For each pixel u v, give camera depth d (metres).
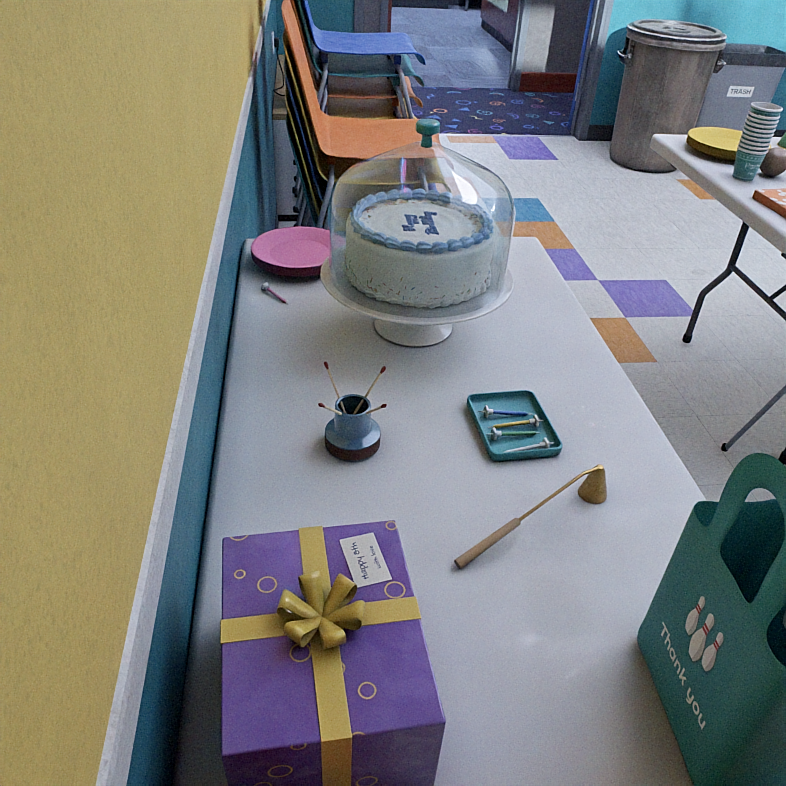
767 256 3.220
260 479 0.862
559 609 0.726
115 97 0.480
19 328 0.309
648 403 2.263
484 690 0.650
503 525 0.818
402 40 2.501
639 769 0.596
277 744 0.483
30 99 0.327
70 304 0.378
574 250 3.171
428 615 0.714
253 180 1.796
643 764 0.600
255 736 0.487
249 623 0.559
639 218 3.512
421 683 0.525
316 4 3.897
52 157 0.356
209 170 0.957
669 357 2.488
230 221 1.212
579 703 0.643
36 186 0.333
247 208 1.583
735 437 2.036
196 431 0.787
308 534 0.637
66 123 0.378
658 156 3.989
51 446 0.344
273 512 0.819
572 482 0.813
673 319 2.708
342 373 1.049
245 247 1.379
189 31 0.809
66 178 0.376
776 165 1.822
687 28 3.854
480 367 1.077
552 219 3.448
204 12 0.941
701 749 0.572
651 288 2.907
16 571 0.298
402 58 2.572
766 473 0.487
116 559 0.451
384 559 0.618
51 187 0.353
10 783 0.282
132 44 0.531
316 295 1.235
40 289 0.336
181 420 0.662
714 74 4.062
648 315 2.724
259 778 0.503
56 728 0.335
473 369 1.072
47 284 0.345
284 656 0.538
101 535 0.421
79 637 0.374
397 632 0.559
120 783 0.416
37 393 0.328
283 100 3.142
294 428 0.942
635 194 3.782
